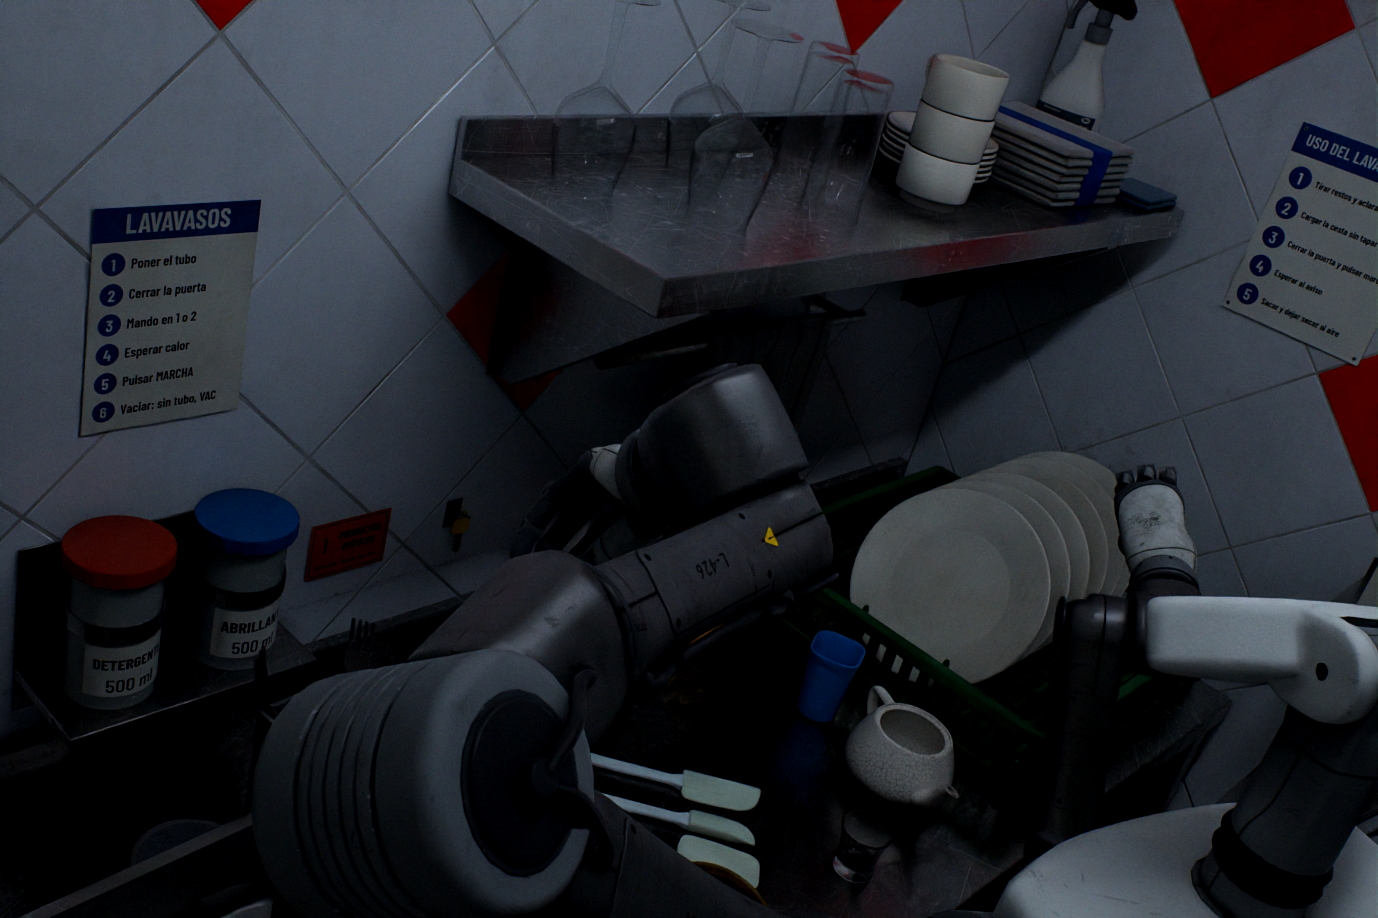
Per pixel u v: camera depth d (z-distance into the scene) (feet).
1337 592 6.383
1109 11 6.226
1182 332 6.668
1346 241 6.085
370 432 4.815
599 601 2.007
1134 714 6.161
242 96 3.859
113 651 4.060
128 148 3.696
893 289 6.851
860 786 5.420
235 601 4.313
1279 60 6.159
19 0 3.324
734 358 5.717
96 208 3.713
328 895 1.716
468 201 4.467
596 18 4.640
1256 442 6.518
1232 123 6.343
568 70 4.662
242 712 4.919
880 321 6.911
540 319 4.865
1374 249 6.014
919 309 7.131
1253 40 6.219
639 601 2.137
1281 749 2.680
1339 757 2.539
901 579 6.223
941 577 6.143
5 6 3.308
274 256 4.187
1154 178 6.633
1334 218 6.103
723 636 2.357
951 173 5.176
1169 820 2.976
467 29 4.289
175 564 4.082
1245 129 6.309
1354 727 2.514
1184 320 6.652
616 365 5.221
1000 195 5.755
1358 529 6.273
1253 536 6.604
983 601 6.026
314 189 4.174
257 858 4.139
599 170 4.709
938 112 5.105
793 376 6.114
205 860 3.981
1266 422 6.470
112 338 3.922
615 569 2.130
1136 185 6.309
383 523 5.065
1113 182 6.023
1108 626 4.355
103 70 3.548
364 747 1.660
